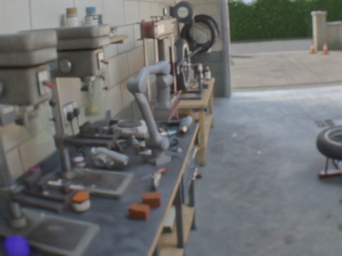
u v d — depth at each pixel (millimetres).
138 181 1352
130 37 2869
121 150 1570
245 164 3170
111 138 1227
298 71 7697
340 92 5338
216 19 6003
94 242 899
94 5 2147
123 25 2713
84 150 1731
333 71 7193
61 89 1661
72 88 1783
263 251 1748
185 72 3703
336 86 5794
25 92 809
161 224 1028
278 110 4859
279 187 2586
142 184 1323
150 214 1077
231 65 9526
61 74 1248
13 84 816
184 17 4543
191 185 2105
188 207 2118
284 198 2385
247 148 3580
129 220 1040
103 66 1281
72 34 1199
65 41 1211
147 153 1645
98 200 1186
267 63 9317
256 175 2892
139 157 1621
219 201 2507
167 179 1359
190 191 2110
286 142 3583
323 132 2698
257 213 2236
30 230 901
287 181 2667
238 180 2844
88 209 1114
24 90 809
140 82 1409
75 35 1196
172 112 2631
